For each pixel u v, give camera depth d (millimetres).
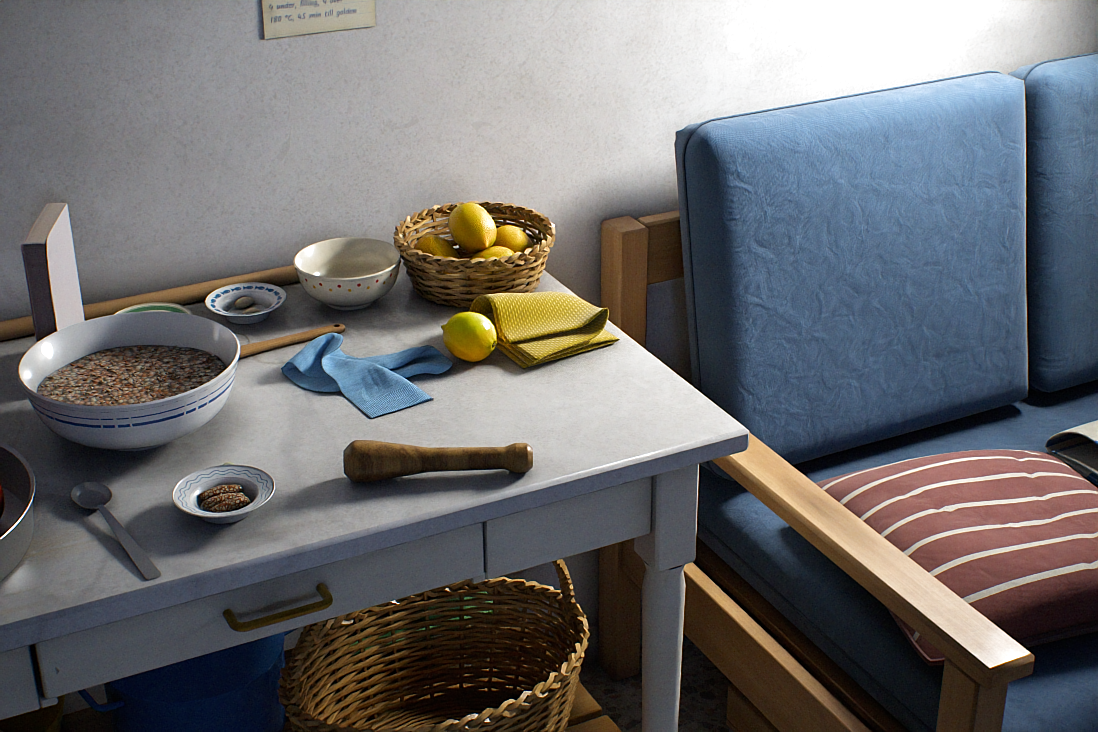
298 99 2143
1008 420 2663
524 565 1842
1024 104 2527
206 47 2060
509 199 2350
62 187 2048
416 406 1899
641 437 1829
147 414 1724
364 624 2189
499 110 2285
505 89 2276
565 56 2299
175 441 1829
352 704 2205
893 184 2436
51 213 1935
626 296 2416
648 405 1897
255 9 2069
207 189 2136
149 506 1706
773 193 2343
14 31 1947
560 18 2271
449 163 2283
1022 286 2599
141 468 1776
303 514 1690
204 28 2049
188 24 2038
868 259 2446
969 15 2601
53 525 1675
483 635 2262
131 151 2070
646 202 2461
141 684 2112
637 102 2383
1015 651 1820
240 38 2075
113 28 1998
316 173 2197
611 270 2414
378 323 2101
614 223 2401
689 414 1876
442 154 2272
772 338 2403
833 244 2411
